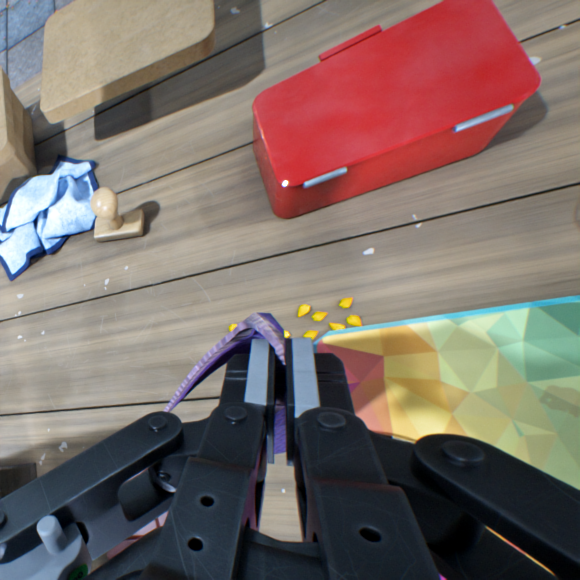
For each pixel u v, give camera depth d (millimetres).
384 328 298
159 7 367
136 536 353
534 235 268
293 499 310
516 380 257
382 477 63
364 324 308
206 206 396
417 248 300
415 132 266
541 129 277
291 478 314
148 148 446
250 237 367
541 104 279
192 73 435
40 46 1739
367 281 313
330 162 290
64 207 452
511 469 57
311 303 330
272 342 106
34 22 1794
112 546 91
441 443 65
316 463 69
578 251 256
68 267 472
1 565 79
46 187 470
